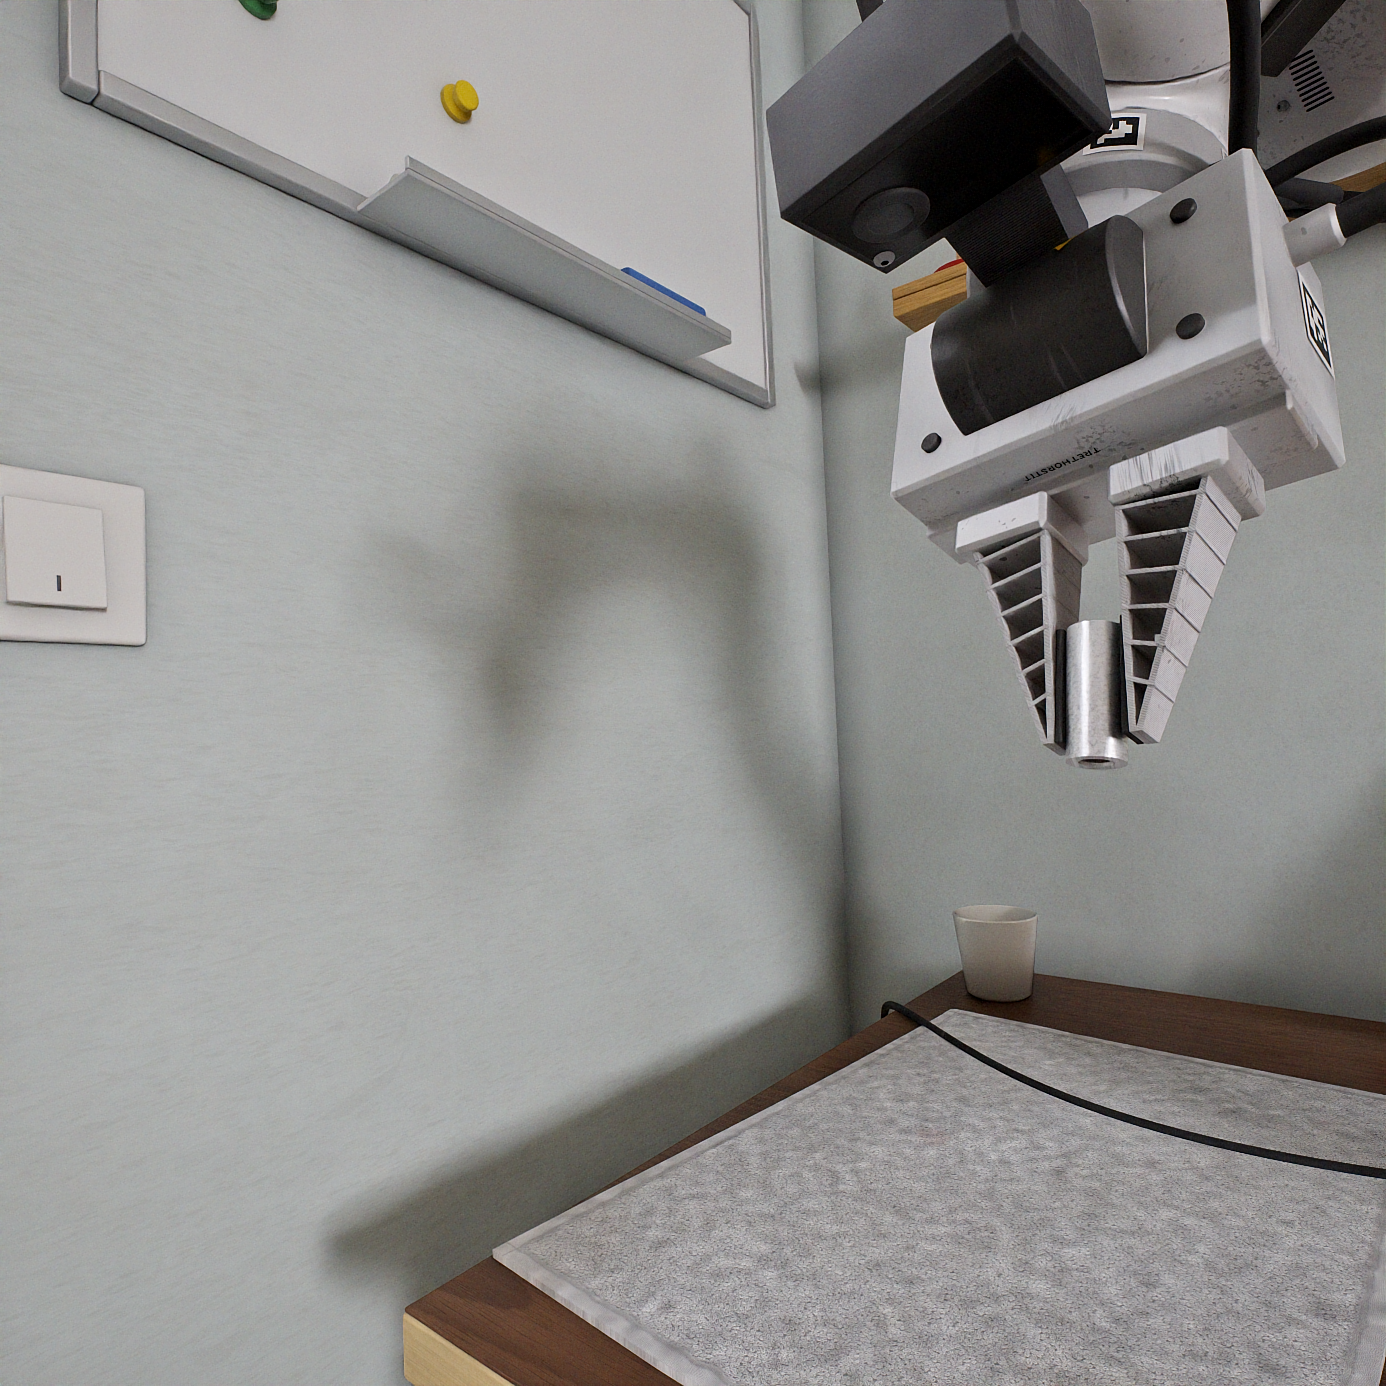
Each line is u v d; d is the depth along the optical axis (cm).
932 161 20.9
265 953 49.6
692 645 80.9
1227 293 20.5
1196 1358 32.9
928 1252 40.1
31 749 41.7
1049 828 85.5
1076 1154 48.4
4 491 41.0
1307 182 24.9
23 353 42.4
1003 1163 47.8
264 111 51.5
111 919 43.9
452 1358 36.0
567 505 69.8
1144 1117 52.5
